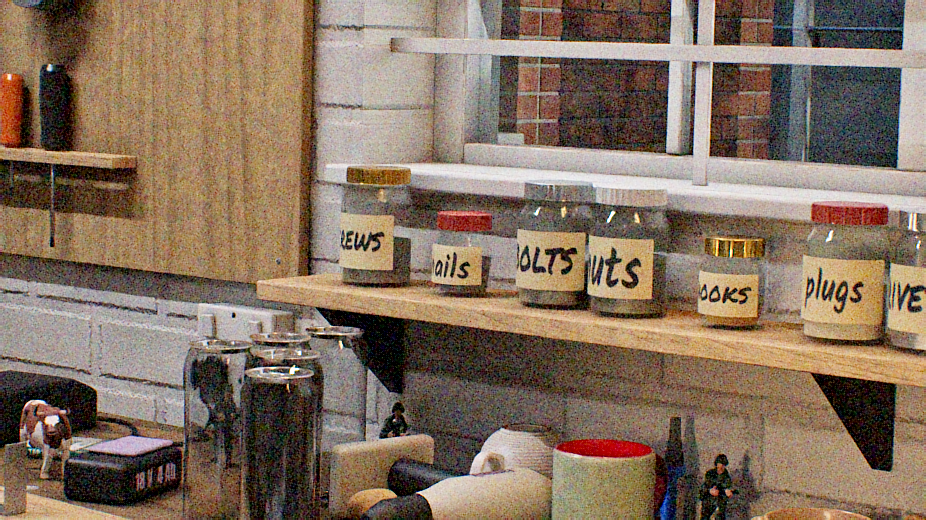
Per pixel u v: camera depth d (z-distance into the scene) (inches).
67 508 77.90
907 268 71.02
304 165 92.94
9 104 102.64
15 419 93.51
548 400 86.15
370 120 91.91
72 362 104.04
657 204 78.63
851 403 73.86
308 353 77.22
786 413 79.32
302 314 94.33
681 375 82.11
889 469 76.52
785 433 79.39
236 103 94.90
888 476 76.84
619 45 85.15
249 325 93.79
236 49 94.71
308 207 93.36
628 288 78.32
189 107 96.76
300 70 92.39
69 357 104.16
